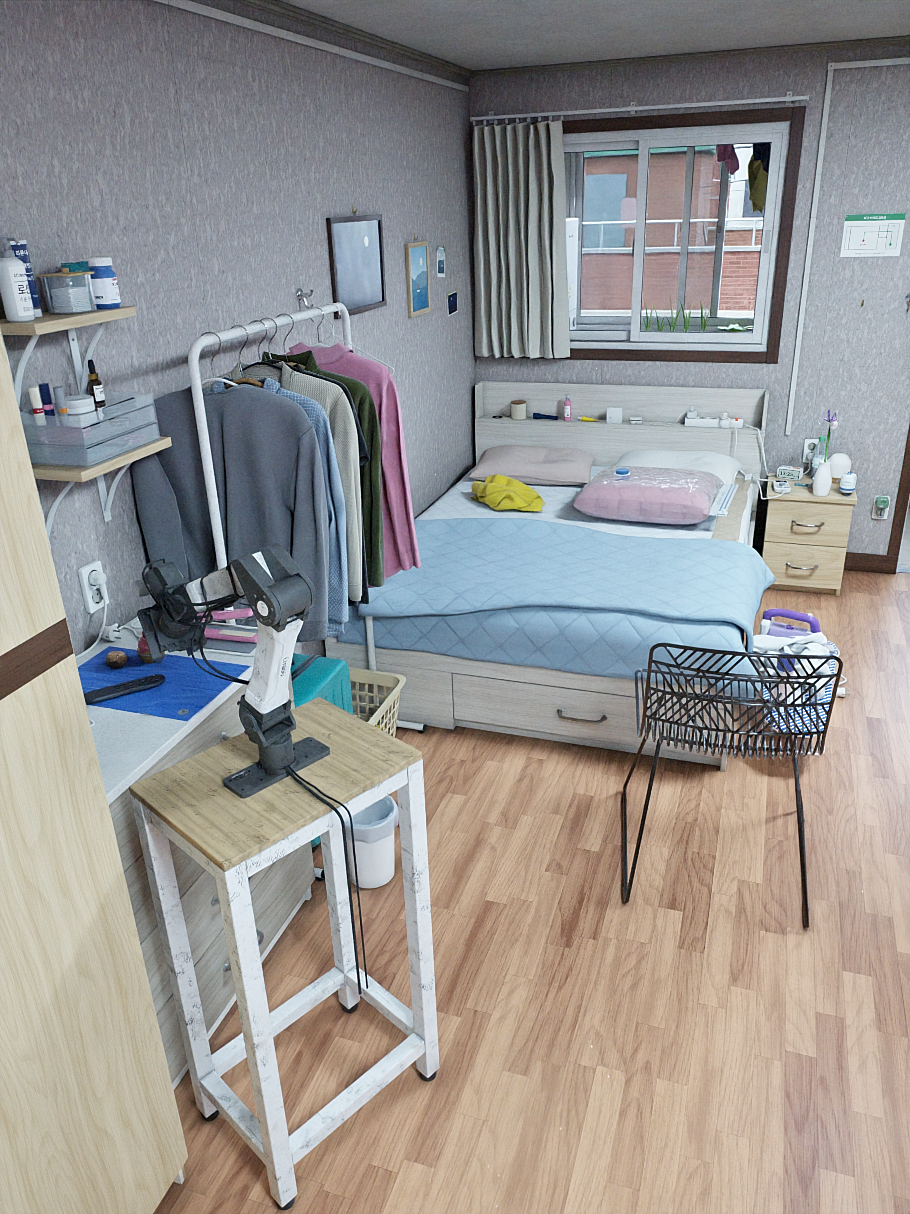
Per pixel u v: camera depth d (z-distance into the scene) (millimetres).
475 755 3280
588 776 3139
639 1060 2104
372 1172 1882
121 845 1748
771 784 3062
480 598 3204
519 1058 2119
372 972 2371
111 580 2329
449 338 4525
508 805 3004
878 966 2334
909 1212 1774
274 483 2331
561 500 4303
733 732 2303
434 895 2626
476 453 5026
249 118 2695
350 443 2476
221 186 2599
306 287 3120
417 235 4000
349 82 3259
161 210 2363
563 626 3117
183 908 1974
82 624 2244
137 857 1800
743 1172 1856
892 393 4354
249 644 2225
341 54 3158
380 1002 2108
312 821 1569
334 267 3262
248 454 2309
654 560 3479
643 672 3062
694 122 4169
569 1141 1929
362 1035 2192
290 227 2980
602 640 3077
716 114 4129
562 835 2854
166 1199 1844
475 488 4281
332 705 1902
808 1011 2214
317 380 2432
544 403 4900
